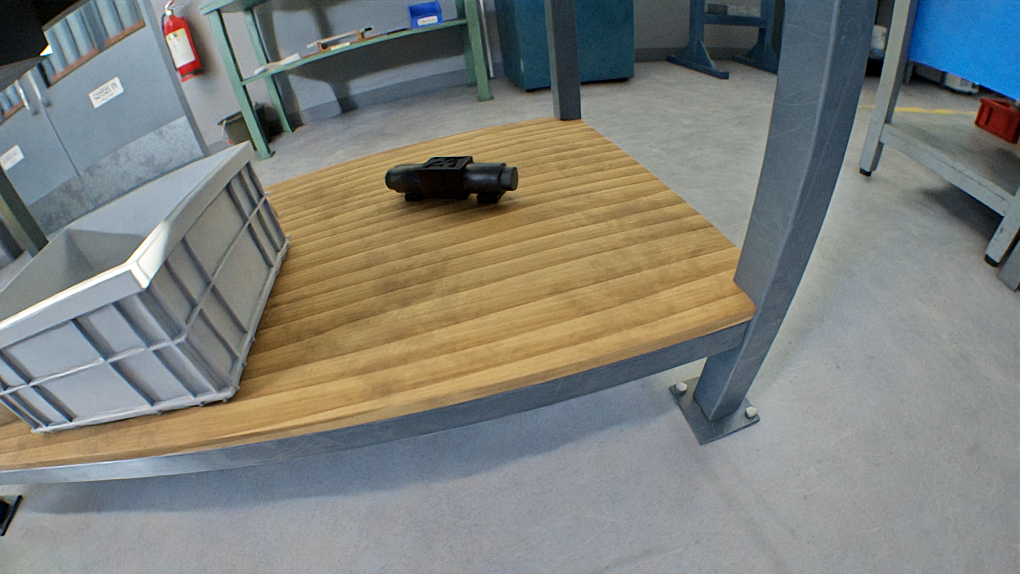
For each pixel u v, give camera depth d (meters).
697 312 0.347
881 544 0.301
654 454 0.464
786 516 0.366
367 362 0.352
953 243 0.663
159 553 0.388
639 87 1.806
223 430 0.305
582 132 0.731
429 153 0.742
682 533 0.383
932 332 0.498
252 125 1.643
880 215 0.785
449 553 0.403
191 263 0.307
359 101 2.191
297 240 0.553
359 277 0.456
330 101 2.143
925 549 0.273
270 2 1.668
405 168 0.556
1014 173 0.567
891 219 0.767
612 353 0.330
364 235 0.530
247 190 0.433
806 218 0.272
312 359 0.363
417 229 0.521
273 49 1.846
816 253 0.707
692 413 0.490
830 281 0.640
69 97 1.577
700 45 1.994
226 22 1.653
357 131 1.789
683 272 0.391
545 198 0.540
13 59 0.258
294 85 2.020
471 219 0.521
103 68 1.581
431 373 0.334
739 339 0.369
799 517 0.360
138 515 0.431
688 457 0.452
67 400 0.283
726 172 1.011
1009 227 0.509
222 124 1.789
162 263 0.254
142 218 0.439
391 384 0.330
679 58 2.239
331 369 0.350
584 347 0.335
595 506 0.427
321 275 0.471
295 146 1.822
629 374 0.358
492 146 0.723
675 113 1.442
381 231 0.531
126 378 0.281
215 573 0.376
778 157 0.265
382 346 0.365
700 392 0.486
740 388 0.435
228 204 0.389
